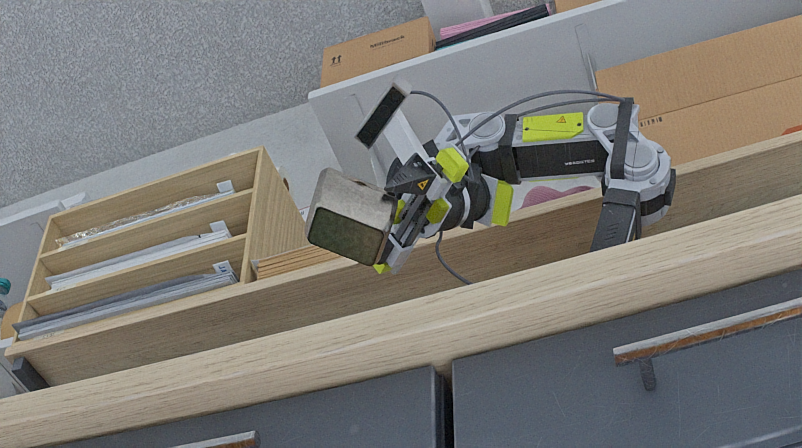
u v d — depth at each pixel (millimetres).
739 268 671
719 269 672
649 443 626
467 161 1135
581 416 659
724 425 612
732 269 672
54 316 1573
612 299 693
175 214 1645
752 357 635
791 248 658
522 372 700
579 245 1381
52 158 2431
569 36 1728
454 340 724
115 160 2436
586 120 1159
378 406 728
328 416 739
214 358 774
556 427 661
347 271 1420
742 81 1380
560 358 696
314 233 998
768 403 609
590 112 1152
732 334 609
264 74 2257
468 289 724
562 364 692
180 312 1487
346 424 728
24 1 2110
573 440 649
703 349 654
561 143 1152
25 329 1588
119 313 1535
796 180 1293
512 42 1739
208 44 2199
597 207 1331
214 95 2298
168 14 2143
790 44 1378
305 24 2164
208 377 764
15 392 1745
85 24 2157
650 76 1439
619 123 1124
